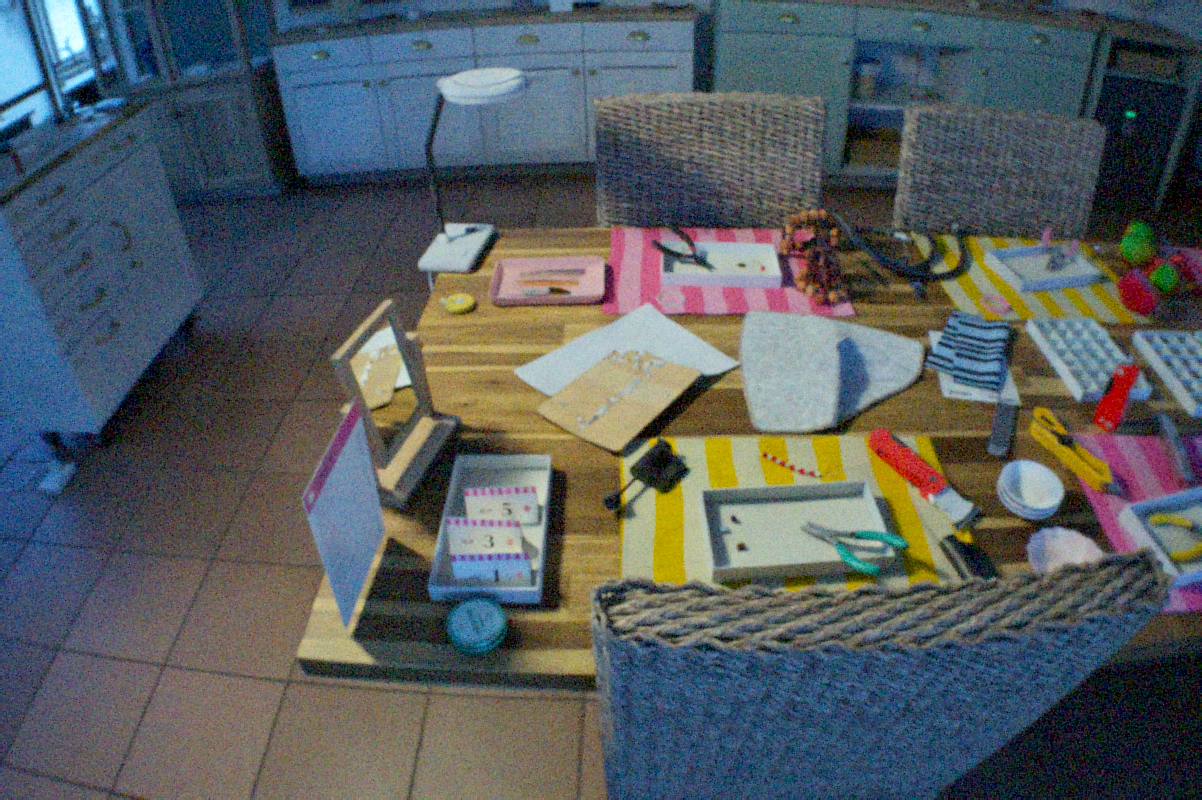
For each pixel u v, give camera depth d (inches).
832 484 35.79
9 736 53.87
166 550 72.16
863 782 31.27
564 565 33.75
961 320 48.30
